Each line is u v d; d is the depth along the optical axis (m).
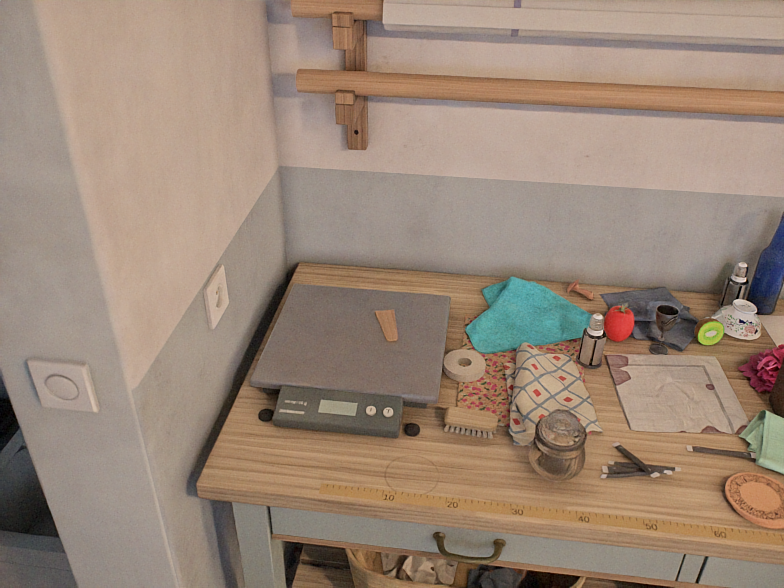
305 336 1.451
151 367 1.069
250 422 1.314
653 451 1.261
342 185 1.655
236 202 1.382
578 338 1.521
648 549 1.134
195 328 1.227
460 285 1.690
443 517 1.157
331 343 1.433
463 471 1.221
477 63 1.470
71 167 0.842
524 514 1.148
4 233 0.905
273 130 1.583
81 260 0.911
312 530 1.283
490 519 1.145
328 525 1.270
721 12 1.245
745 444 1.276
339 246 1.742
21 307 0.966
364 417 1.282
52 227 0.890
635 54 1.420
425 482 1.201
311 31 1.480
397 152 1.594
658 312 1.439
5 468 1.880
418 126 1.557
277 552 1.366
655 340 1.517
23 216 0.887
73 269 0.920
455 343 1.509
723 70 1.414
